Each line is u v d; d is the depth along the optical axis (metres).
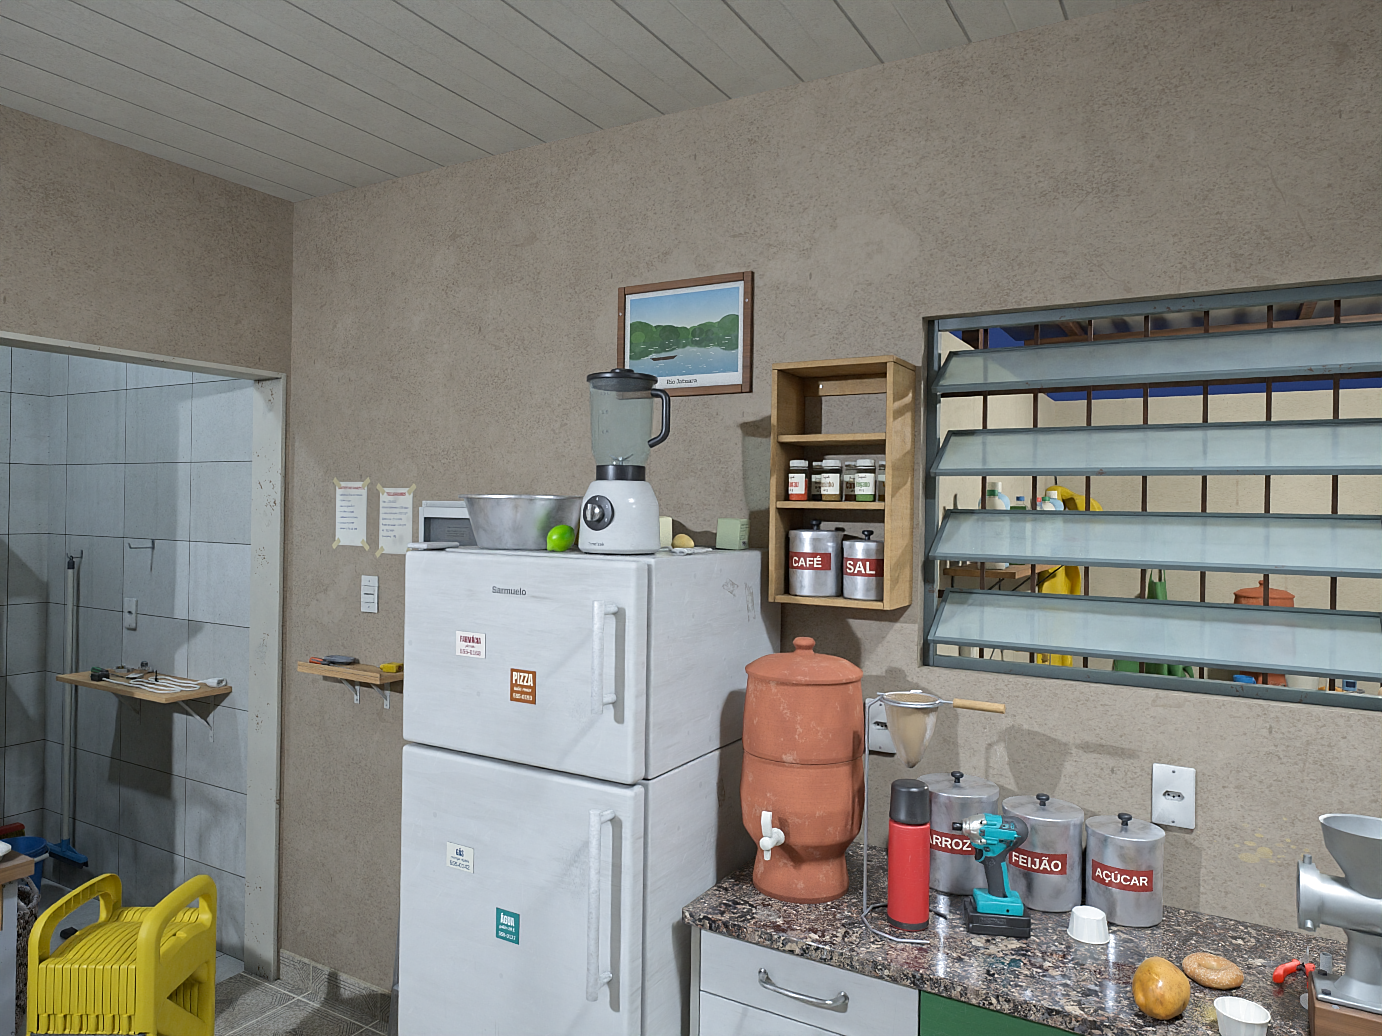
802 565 2.094
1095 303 1.952
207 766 3.455
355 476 3.062
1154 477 4.687
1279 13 1.768
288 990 3.143
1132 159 1.894
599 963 1.732
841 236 2.211
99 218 2.681
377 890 2.991
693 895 1.902
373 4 1.941
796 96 2.273
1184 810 1.827
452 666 1.927
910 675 2.117
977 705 1.681
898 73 2.144
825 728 1.806
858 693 1.869
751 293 2.317
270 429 3.227
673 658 1.822
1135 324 4.755
